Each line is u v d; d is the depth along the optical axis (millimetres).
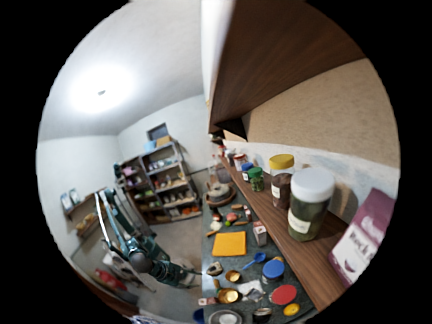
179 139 2283
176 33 393
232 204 1172
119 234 242
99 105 673
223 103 244
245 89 177
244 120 582
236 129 634
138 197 2085
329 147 140
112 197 466
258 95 231
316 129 164
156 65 738
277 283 231
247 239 653
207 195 1460
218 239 721
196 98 2133
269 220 232
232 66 91
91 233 521
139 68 634
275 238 173
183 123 2221
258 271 364
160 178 2407
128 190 2029
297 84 158
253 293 215
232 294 246
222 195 1241
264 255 446
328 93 93
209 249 646
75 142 619
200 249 1384
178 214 2308
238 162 613
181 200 2266
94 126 940
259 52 65
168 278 188
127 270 495
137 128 2088
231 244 640
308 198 109
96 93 462
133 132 2091
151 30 237
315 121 159
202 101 2164
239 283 317
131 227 613
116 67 396
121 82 649
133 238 250
